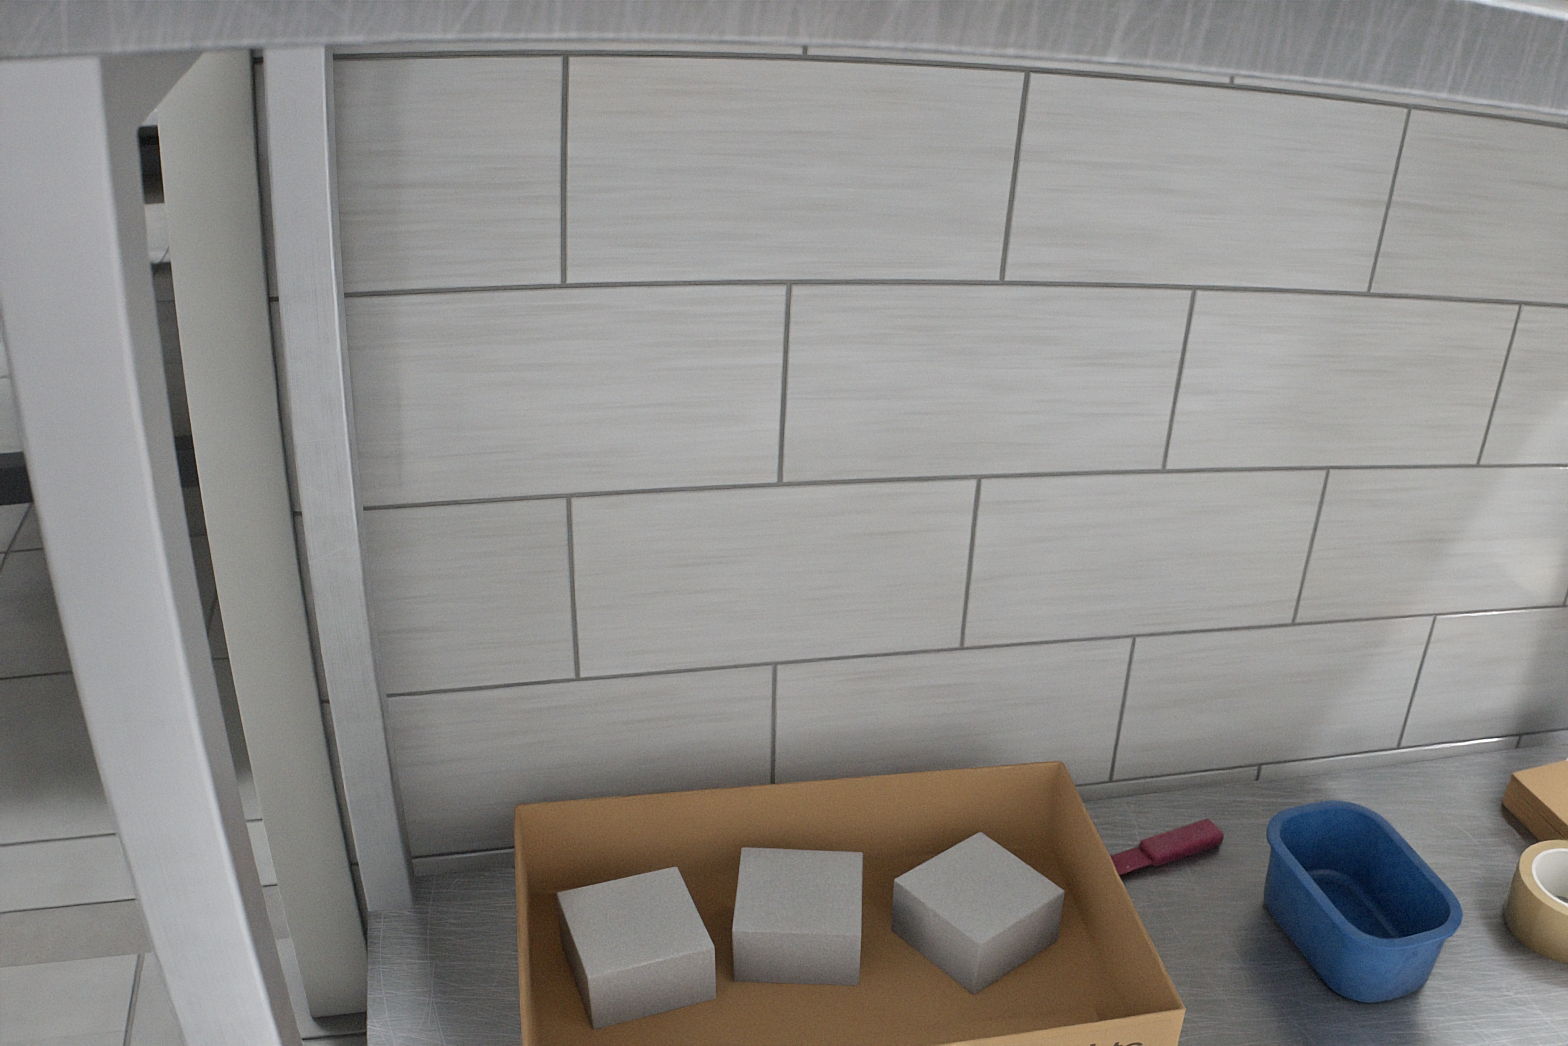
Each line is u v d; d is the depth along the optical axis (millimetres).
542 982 1011
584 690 1087
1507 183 1157
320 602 895
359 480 893
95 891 1186
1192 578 1257
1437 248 1167
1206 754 1375
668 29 334
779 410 1030
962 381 1074
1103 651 1263
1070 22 372
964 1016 1064
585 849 1078
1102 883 1121
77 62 297
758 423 1028
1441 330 1213
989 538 1157
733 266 958
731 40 342
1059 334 1083
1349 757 1452
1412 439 1265
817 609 1131
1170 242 1076
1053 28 371
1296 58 402
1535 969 1218
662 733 1136
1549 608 1449
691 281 954
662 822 1090
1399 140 1099
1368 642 1377
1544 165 1161
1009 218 1019
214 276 810
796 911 1048
